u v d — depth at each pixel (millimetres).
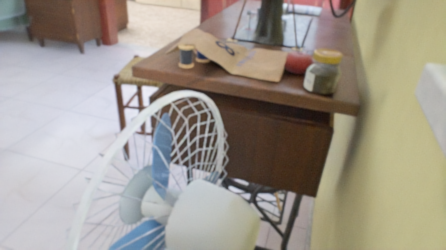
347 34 953
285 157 647
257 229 414
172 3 4771
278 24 818
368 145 524
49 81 2353
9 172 1481
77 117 1933
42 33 2843
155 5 4883
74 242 306
